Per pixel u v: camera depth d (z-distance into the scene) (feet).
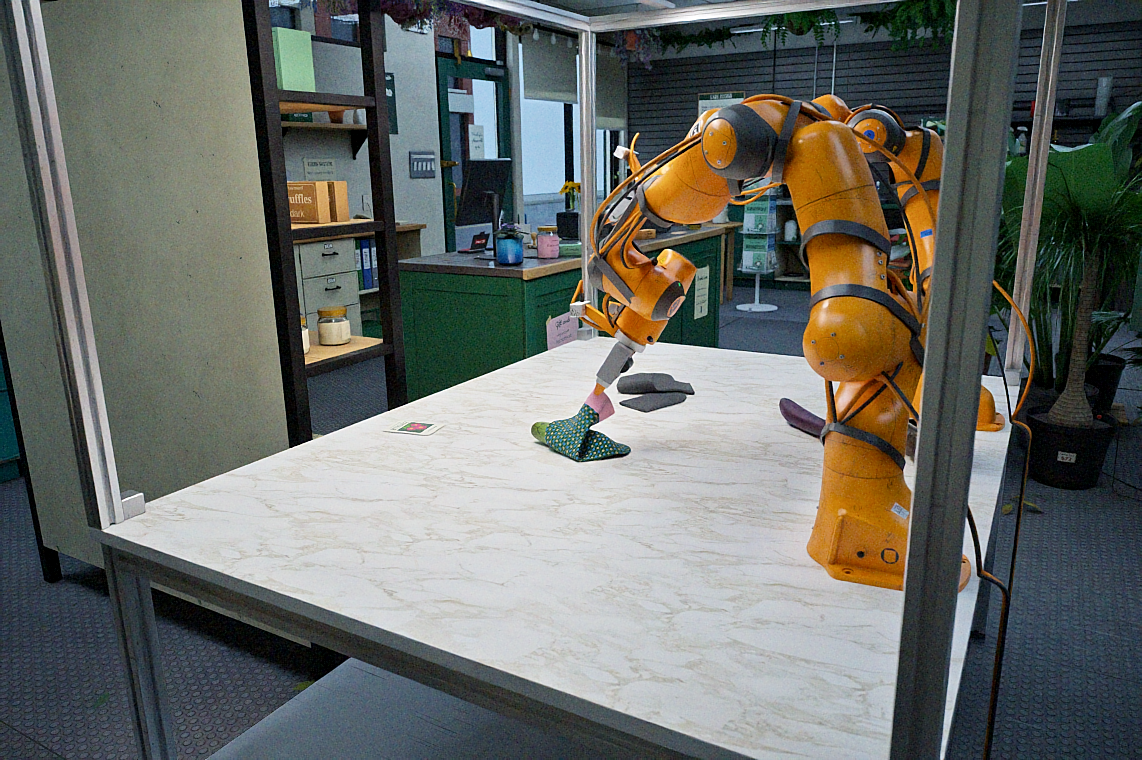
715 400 6.619
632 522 4.410
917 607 2.281
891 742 2.409
